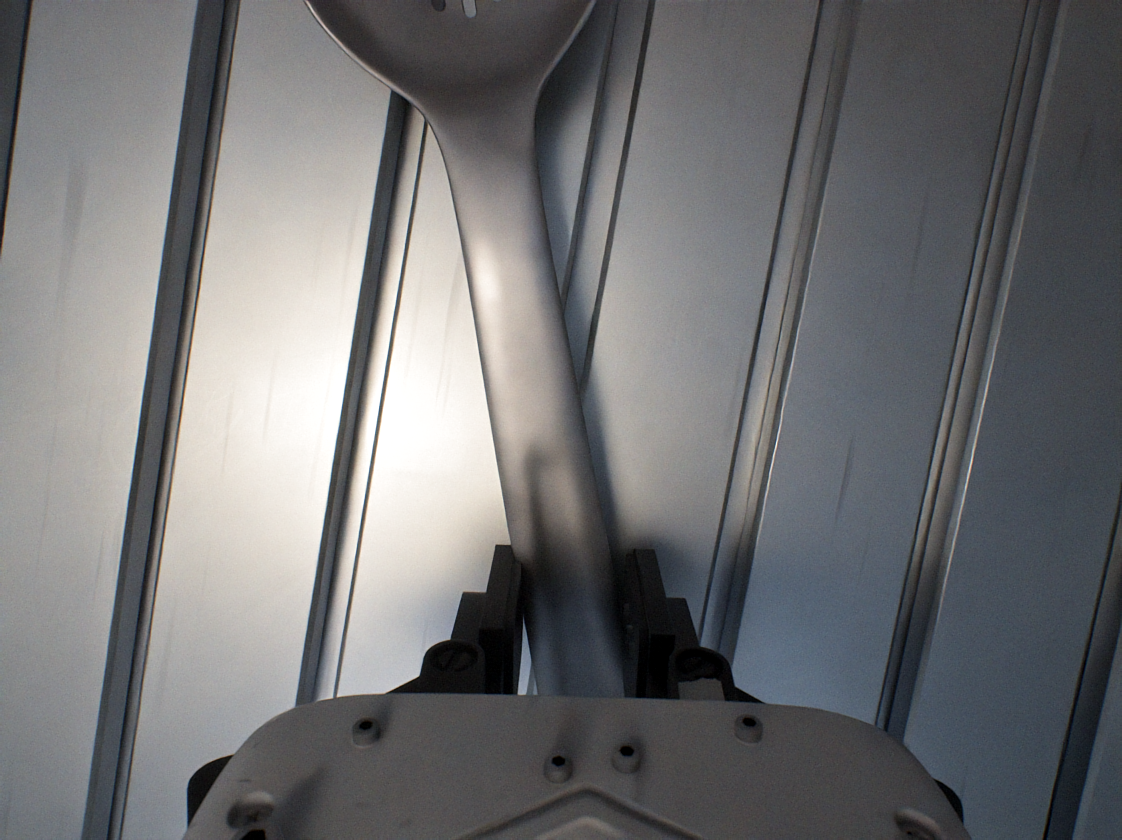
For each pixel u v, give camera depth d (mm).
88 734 202
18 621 200
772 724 106
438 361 195
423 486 198
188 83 191
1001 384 196
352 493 210
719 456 197
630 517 198
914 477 198
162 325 197
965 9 190
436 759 97
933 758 203
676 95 191
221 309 194
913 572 212
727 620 209
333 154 192
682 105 191
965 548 199
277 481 197
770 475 198
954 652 201
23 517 198
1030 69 200
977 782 204
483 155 164
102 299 194
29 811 203
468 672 138
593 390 196
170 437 209
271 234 193
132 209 193
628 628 163
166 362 202
